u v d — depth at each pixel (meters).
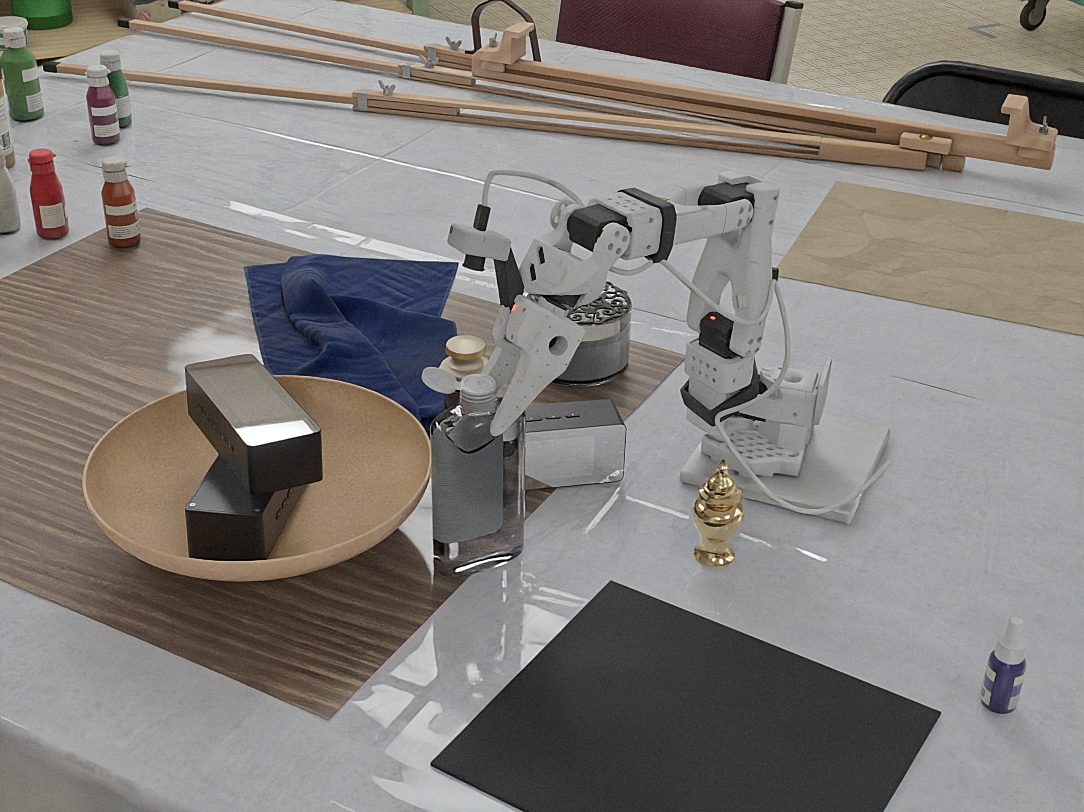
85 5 4.434
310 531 1.148
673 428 1.345
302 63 2.218
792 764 0.978
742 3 2.313
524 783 0.959
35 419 1.335
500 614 1.112
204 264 1.616
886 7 5.193
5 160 1.650
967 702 1.039
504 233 1.705
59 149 1.900
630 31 2.459
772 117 1.960
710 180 1.854
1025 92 2.113
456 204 1.774
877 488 1.268
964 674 1.064
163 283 1.574
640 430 1.341
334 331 1.449
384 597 1.125
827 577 1.159
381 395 1.243
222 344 1.462
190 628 1.089
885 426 1.355
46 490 1.239
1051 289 1.604
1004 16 5.123
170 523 1.148
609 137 1.972
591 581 1.149
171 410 1.239
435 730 1.005
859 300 1.575
